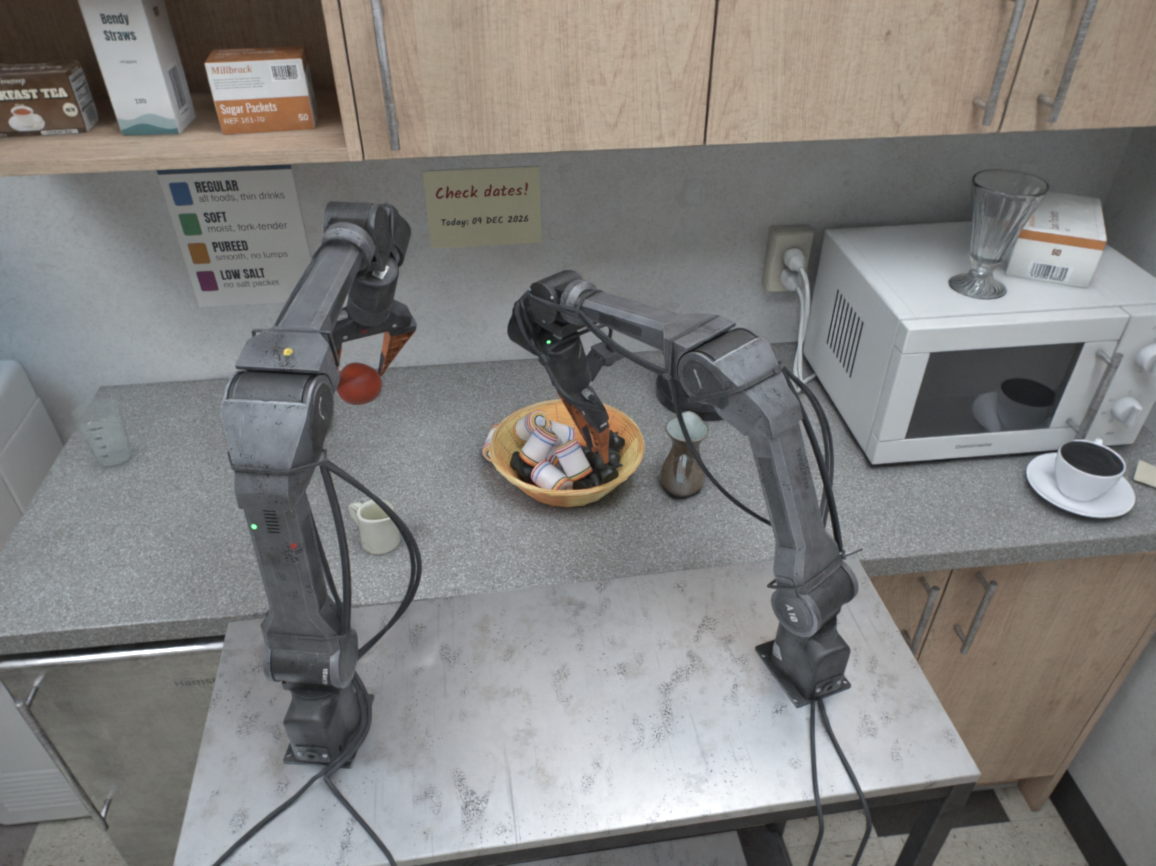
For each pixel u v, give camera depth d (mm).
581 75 1053
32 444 1523
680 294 1626
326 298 837
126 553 1242
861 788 905
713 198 1514
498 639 1065
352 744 922
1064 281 1319
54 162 1045
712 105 1094
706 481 1366
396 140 1034
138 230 1431
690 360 890
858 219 1572
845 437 1457
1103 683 1578
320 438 777
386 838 863
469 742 950
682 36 1039
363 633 1074
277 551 791
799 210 1547
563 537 1265
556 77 1051
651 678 1018
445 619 1091
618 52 1042
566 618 1092
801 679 983
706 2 1018
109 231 1426
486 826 873
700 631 1074
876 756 934
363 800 896
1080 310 1262
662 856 1475
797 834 1831
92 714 1242
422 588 1185
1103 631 1475
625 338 1673
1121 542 1269
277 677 879
